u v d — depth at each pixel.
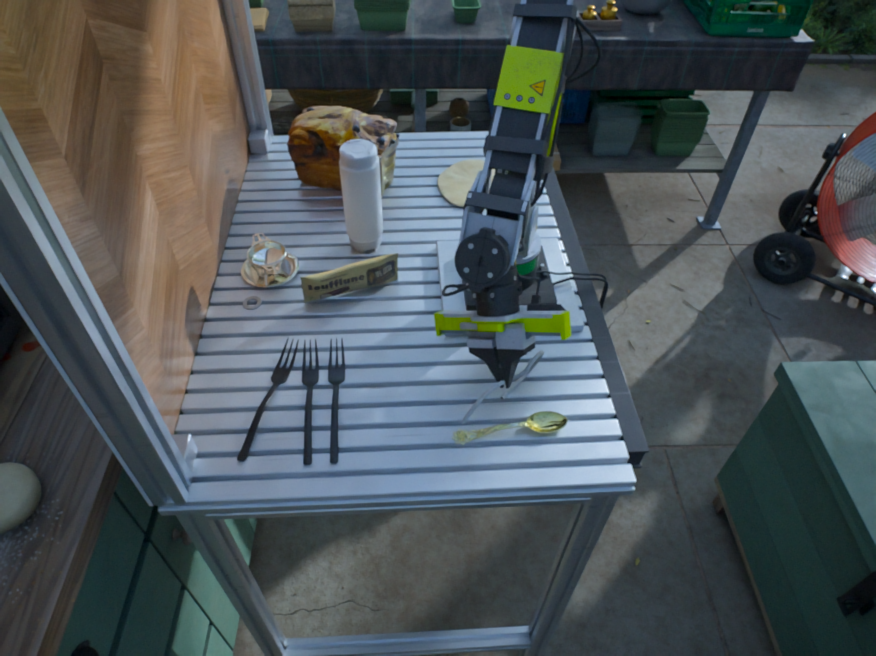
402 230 1.134
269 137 1.320
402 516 1.698
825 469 1.204
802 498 1.301
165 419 0.799
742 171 2.896
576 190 2.774
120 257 0.685
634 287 2.339
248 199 1.193
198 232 0.954
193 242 0.930
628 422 0.848
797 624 1.316
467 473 0.789
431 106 2.781
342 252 1.085
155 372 0.772
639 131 2.647
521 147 0.741
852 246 2.178
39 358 0.901
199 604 1.157
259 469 0.790
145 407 0.651
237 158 1.199
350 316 0.989
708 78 2.100
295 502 0.772
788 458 1.352
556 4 0.731
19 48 0.508
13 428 0.817
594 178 2.841
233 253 1.081
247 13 1.146
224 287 1.024
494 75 2.082
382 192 1.191
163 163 0.819
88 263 0.614
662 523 1.689
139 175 0.742
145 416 0.662
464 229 0.742
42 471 0.774
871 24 3.802
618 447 0.817
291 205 1.179
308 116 1.148
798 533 1.315
